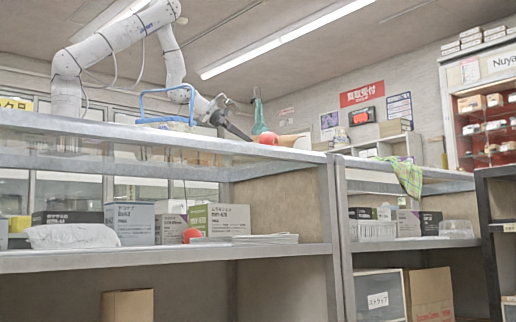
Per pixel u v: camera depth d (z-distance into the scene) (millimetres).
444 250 3068
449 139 4321
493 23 4595
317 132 6067
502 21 4536
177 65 1919
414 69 5158
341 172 1835
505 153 4209
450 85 4369
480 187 2375
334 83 5935
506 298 2273
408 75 5204
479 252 2911
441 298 2382
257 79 5891
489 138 4492
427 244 2143
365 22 4499
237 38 4724
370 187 2881
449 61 4425
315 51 5115
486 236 2335
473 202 2961
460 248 2995
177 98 1937
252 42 4828
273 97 6627
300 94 6337
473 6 4281
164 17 1832
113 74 5567
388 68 5393
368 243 1877
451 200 3061
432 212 2953
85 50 1685
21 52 4887
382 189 2956
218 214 1919
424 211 2903
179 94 1932
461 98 4612
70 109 1645
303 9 4202
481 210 2362
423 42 5009
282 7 4152
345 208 1818
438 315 2349
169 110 6009
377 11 4297
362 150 5473
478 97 4282
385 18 4438
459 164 4393
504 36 4050
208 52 5033
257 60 5295
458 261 2998
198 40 4738
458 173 2422
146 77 5694
